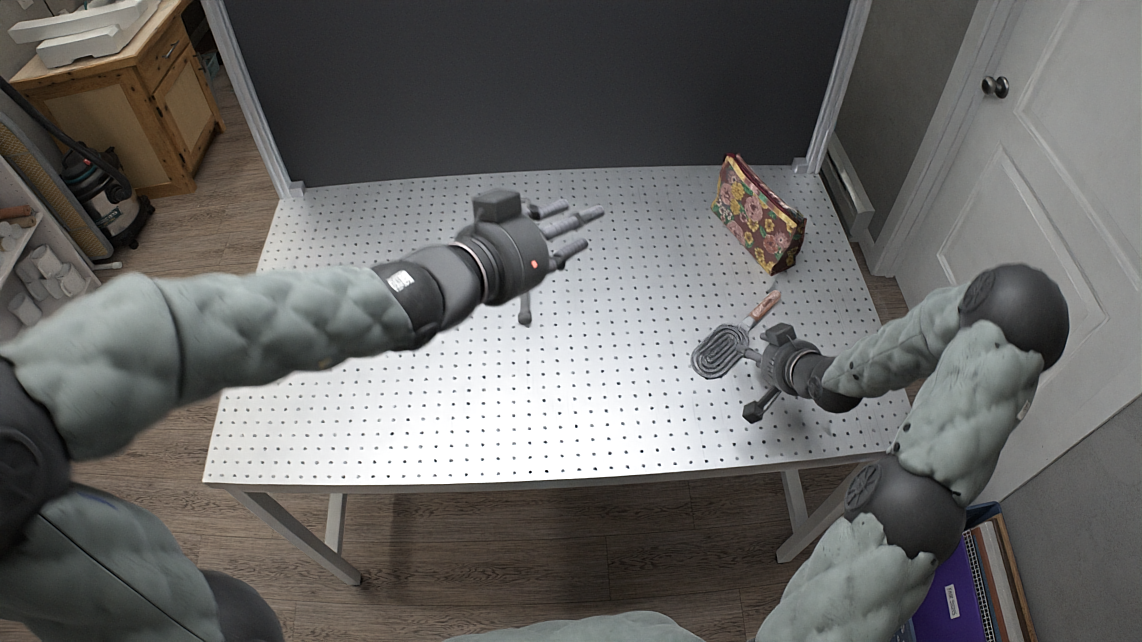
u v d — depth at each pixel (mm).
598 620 675
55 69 1954
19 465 204
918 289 2051
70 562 225
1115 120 1075
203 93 2565
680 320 1141
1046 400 1380
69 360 242
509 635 662
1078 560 1143
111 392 253
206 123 2616
